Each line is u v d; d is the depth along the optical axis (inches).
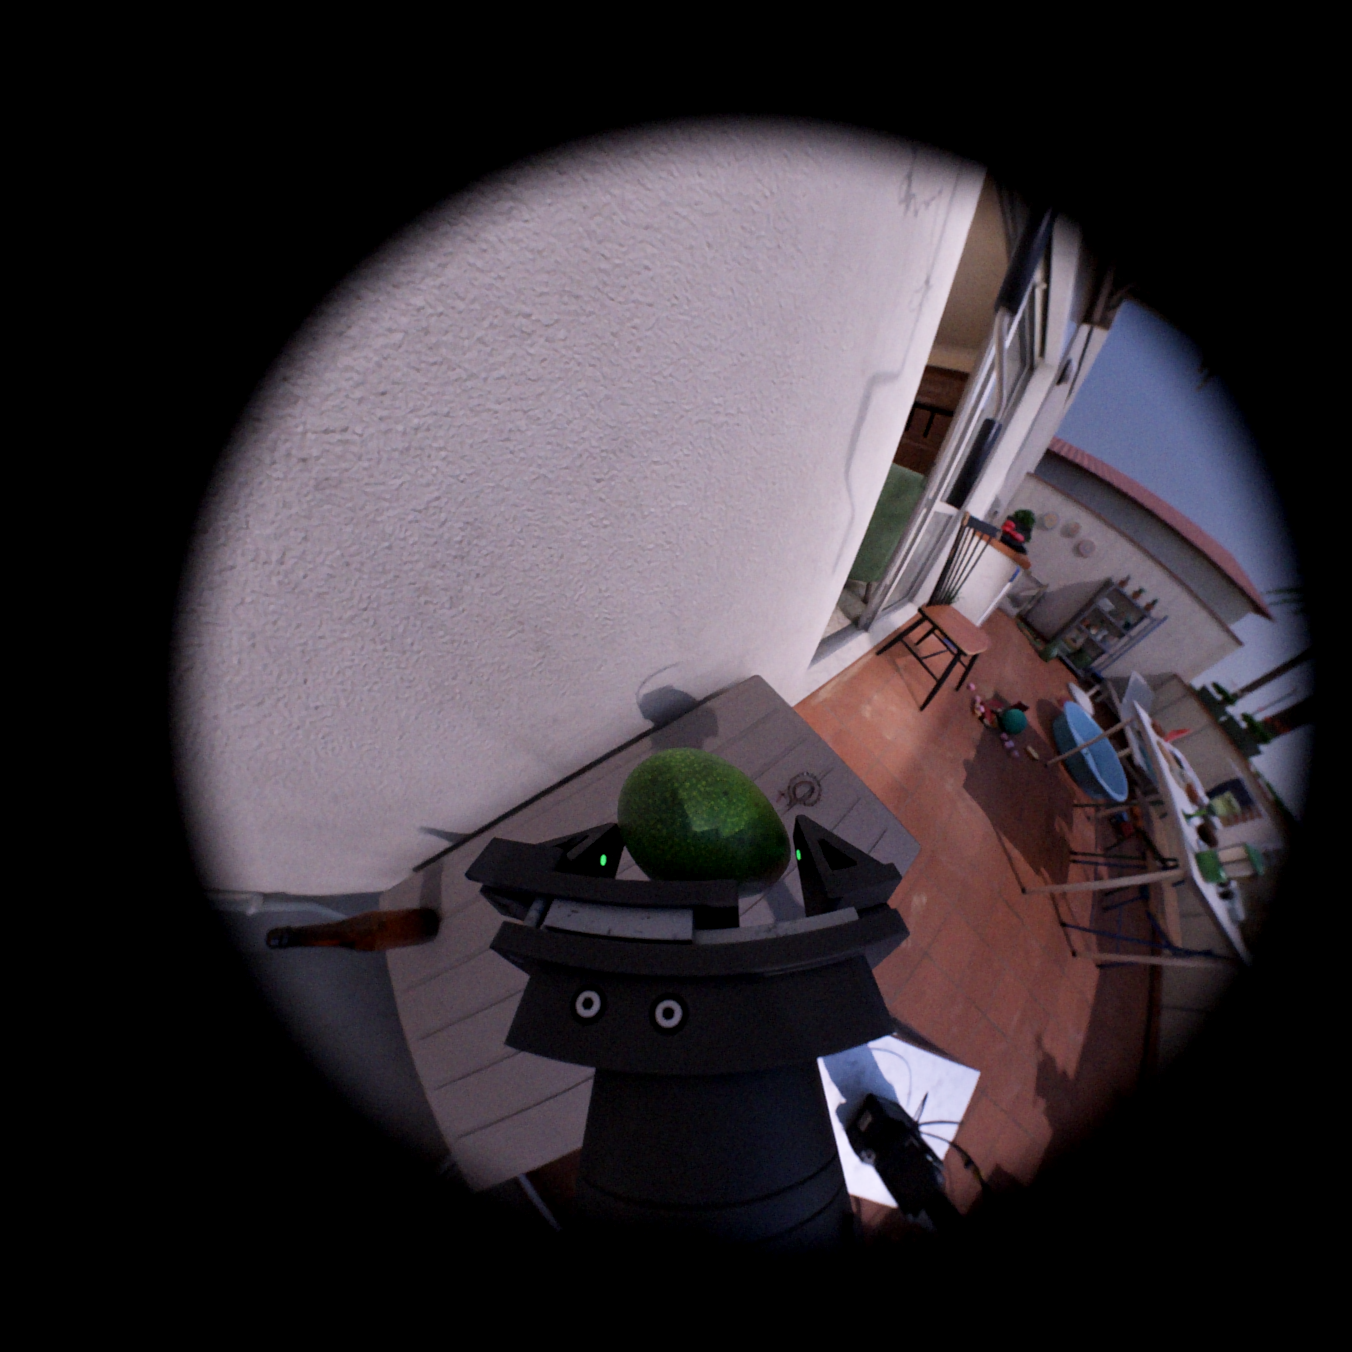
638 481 7.99
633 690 16.85
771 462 10.63
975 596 66.60
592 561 9.24
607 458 6.63
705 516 11.10
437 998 4.90
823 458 12.04
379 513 2.84
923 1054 8.00
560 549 7.96
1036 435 37.28
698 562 12.99
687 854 3.08
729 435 8.44
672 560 11.87
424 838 10.05
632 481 7.85
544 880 2.00
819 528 16.89
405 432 2.21
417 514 3.70
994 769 43.85
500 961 7.69
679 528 10.77
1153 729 19.21
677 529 10.75
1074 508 56.70
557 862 2.29
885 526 52.49
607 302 2.71
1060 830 34.46
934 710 52.20
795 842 4.48
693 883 2.24
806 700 49.62
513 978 7.36
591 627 11.46
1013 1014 14.83
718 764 4.17
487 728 10.32
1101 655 69.91
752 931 1.99
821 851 3.61
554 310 2.28
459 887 9.35
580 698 13.99
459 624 6.72
